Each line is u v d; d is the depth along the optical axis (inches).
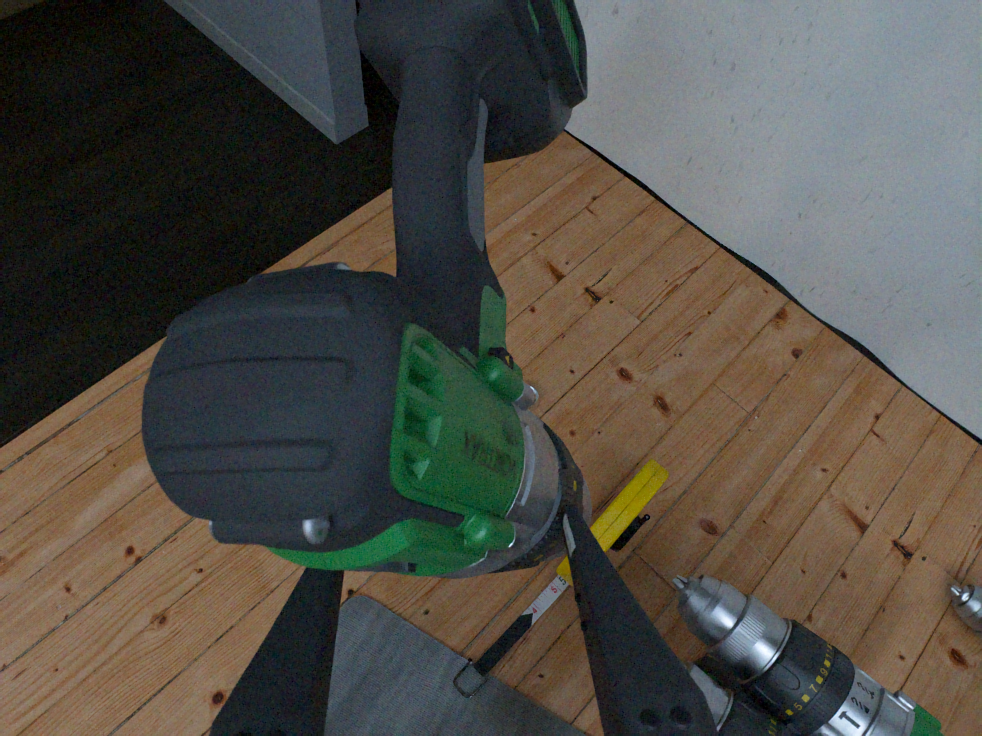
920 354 27.77
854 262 27.25
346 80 66.17
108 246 62.70
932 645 23.93
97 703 20.50
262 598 22.47
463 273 7.46
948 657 23.78
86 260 61.75
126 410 25.04
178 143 69.45
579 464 25.87
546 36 9.40
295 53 65.91
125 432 24.64
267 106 73.15
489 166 32.62
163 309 60.16
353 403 4.26
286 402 4.27
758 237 30.22
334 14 59.52
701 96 27.60
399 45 7.95
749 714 14.14
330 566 5.34
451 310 7.09
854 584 24.72
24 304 58.99
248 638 21.84
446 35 7.76
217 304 4.72
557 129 9.99
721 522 25.35
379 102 75.10
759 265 31.31
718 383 28.19
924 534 25.93
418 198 7.37
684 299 30.06
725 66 25.93
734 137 27.63
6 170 65.70
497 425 6.16
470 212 7.86
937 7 19.84
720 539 25.03
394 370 4.40
